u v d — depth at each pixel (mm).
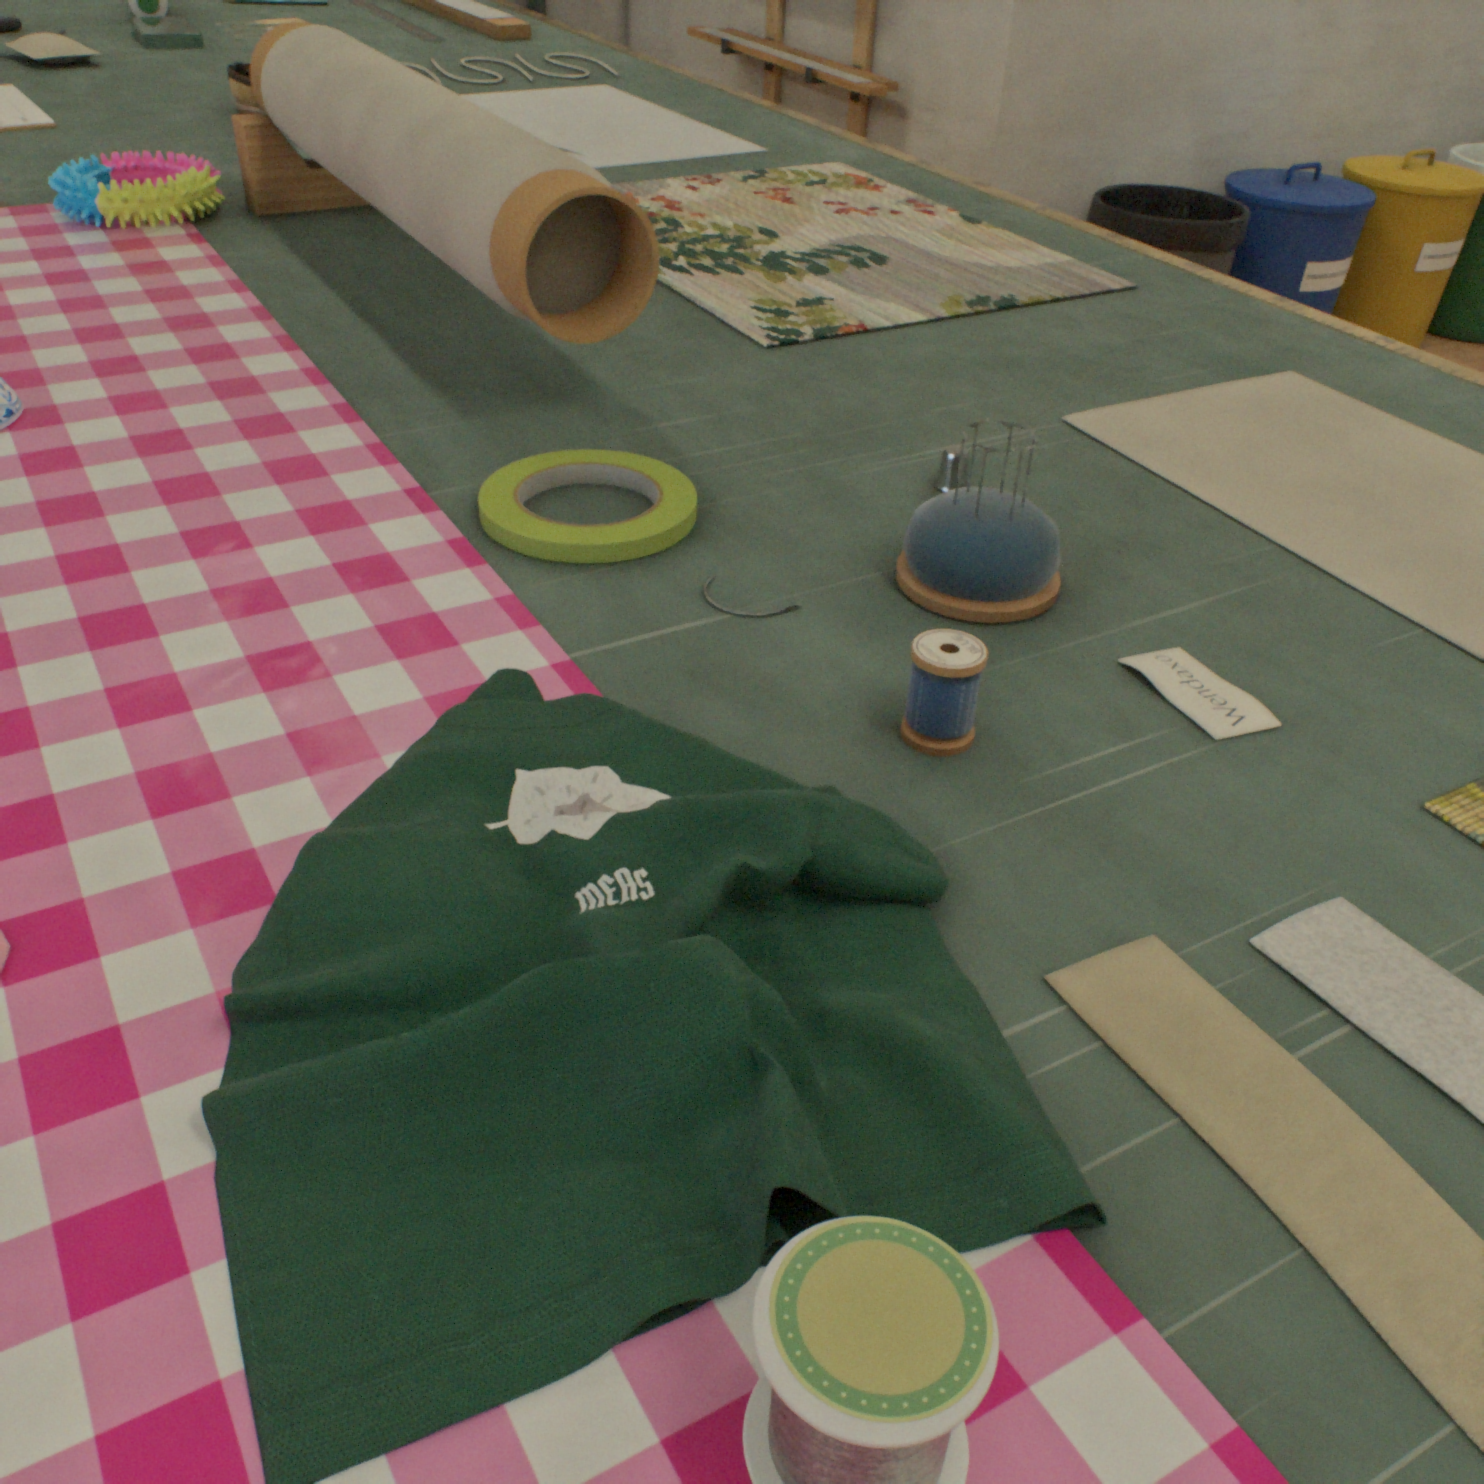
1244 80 3376
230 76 1499
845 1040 442
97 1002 450
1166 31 3177
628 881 473
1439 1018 468
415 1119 407
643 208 1266
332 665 620
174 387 875
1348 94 3582
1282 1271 388
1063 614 689
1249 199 3252
